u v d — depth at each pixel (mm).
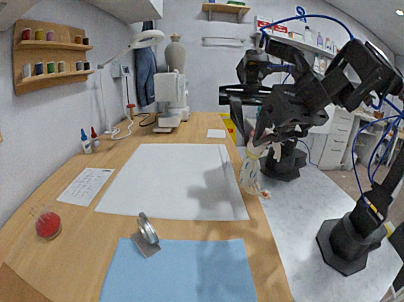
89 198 362
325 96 139
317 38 1282
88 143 584
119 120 1021
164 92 668
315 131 1437
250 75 309
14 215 254
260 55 245
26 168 335
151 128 866
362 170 1680
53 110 446
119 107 1005
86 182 423
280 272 198
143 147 639
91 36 564
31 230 234
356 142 1737
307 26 1220
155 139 717
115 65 818
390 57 996
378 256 185
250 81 312
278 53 174
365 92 97
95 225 289
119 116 1017
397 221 666
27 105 319
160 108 2040
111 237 268
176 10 1412
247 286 186
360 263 199
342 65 122
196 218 321
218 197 378
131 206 348
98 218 308
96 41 616
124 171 480
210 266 224
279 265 210
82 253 224
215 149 616
